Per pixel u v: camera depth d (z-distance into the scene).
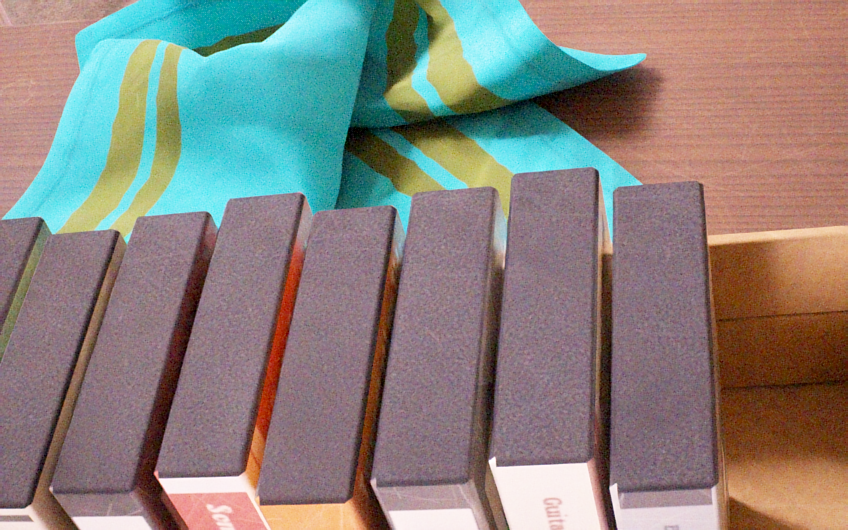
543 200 0.258
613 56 0.457
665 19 0.469
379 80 0.470
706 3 0.470
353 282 0.254
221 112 0.432
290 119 0.423
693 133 0.427
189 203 0.447
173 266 0.268
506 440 0.222
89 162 0.472
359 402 0.234
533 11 0.488
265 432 0.242
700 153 0.420
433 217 0.262
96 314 0.267
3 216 0.473
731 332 0.335
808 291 0.321
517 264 0.248
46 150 0.494
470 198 0.263
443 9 0.482
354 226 0.264
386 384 0.237
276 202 0.274
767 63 0.442
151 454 0.240
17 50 0.546
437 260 0.253
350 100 0.440
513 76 0.431
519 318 0.240
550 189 0.260
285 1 0.507
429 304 0.246
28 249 0.282
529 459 0.219
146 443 0.239
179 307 0.260
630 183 0.415
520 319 0.239
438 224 0.260
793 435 0.338
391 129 0.457
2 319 0.269
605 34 0.470
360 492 0.227
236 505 0.237
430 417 0.229
